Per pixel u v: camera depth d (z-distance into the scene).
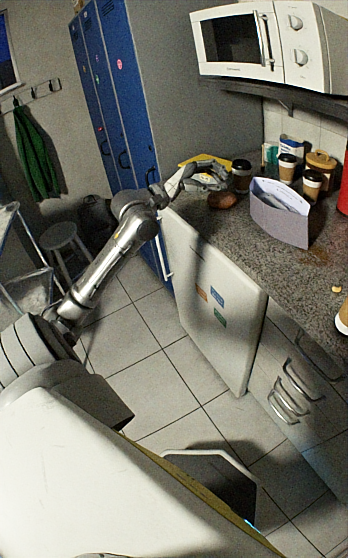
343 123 0.677
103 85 1.011
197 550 0.078
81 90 1.514
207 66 0.634
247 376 1.048
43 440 0.131
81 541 0.083
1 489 0.102
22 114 1.328
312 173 0.706
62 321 0.602
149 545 0.082
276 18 0.326
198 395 1.309
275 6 0.292
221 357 1.151
